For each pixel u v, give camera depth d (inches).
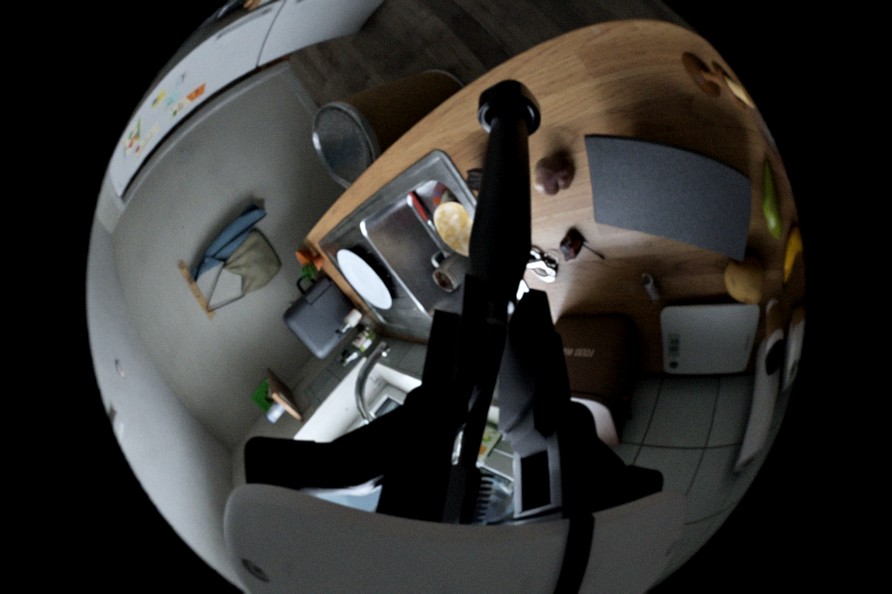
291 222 70.45
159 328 42.15
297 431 43.78
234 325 59.49
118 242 25.13
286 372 67.95
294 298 70.90
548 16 24.29
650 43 4.41
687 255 10.67
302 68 61.15
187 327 49.52
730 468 4.88
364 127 33.47
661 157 7.03
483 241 4.35
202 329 52.87
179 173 44.41
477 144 15.05
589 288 17.18
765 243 5.18
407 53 44.52
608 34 5.71
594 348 15.71
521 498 2.42
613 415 12.54
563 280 18.26
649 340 16.10
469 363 2.56
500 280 4.03
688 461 9.63
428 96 40.34
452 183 18.32
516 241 4.26
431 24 35.96
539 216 16.08
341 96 64.19
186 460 26.15
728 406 9.46
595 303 17.64
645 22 3.25
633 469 2.15
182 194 46.73
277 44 27.03
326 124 36.96
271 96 61.58
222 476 36.75
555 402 2.55
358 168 40.58
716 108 4.03
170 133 59.49
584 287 17.42
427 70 46.24
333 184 78.03
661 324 13.84
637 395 17.40
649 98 7.06
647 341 16.28
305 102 69.29
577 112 10.17
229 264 57.52
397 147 18.85
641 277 13.83
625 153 8.07
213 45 9.71
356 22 36.83
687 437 11.22
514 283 4.10
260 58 27.58
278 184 67.41
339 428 48.18
